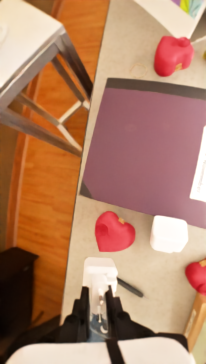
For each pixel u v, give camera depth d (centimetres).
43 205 127.3
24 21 30.5
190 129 20.3
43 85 131.2
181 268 22.2
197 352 16.9
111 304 10.8
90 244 26.2
